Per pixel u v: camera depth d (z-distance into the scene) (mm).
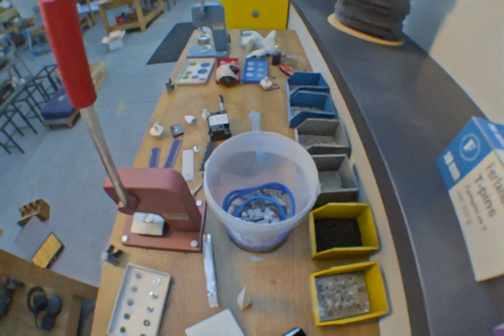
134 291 432
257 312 422
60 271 1230
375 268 407
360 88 192
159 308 418
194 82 870
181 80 899
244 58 1013
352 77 203
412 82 208
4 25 4211
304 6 360
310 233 511
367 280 434
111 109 2231
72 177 1701
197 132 718
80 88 163
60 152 1878
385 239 425
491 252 83
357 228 516
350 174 543
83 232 1415
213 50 1031
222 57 1011
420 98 190
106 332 377
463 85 218
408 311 99
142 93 2377
